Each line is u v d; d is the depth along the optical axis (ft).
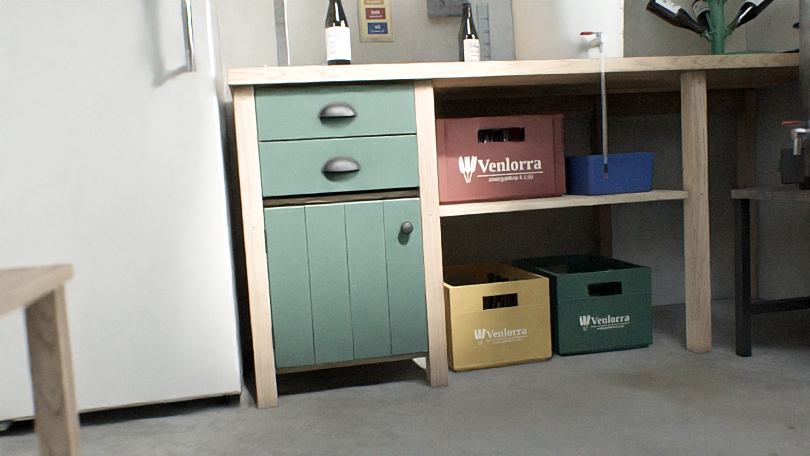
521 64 5.915
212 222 5.557
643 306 6.847
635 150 8.535
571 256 8.037
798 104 7.991
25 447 5.221
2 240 5.244
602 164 6.624
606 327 6.793
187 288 5.555
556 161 6.750
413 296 5.964
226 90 7.469
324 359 5.843
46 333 2.740
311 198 5.823
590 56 6.143
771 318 7.785
